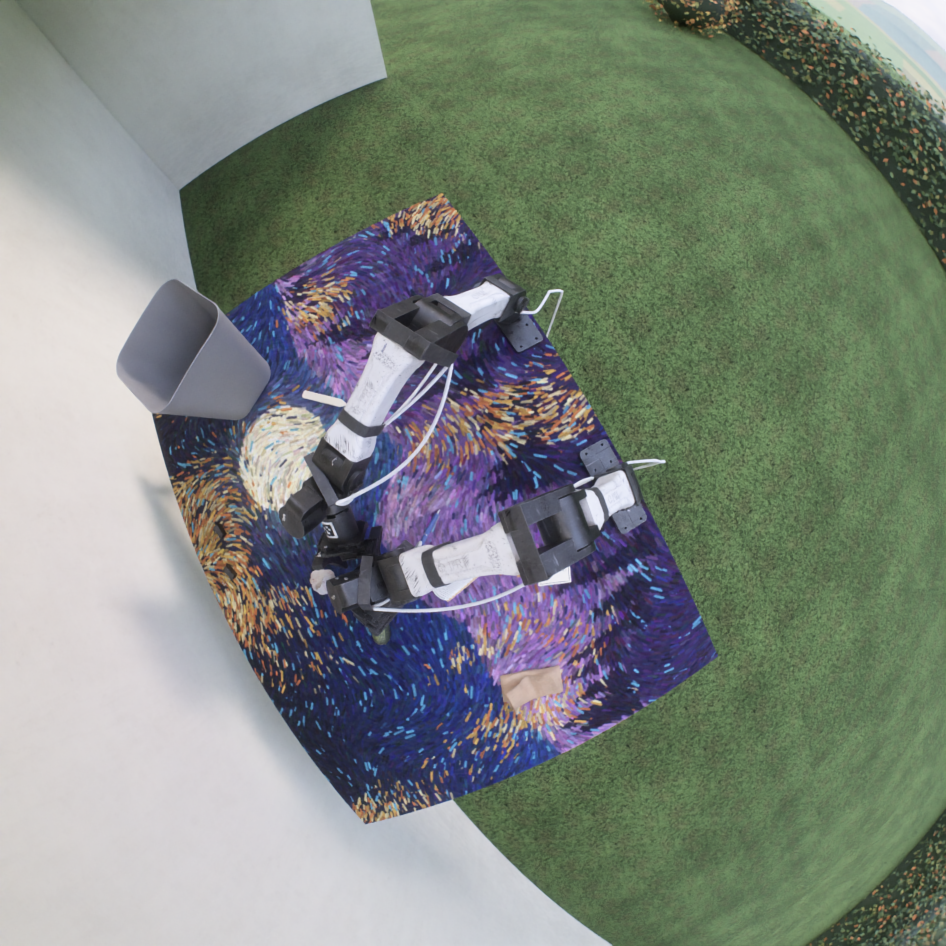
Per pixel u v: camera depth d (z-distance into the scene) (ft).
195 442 2.790
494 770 2.479
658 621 2.580
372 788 2.470
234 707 2.755
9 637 1.000
